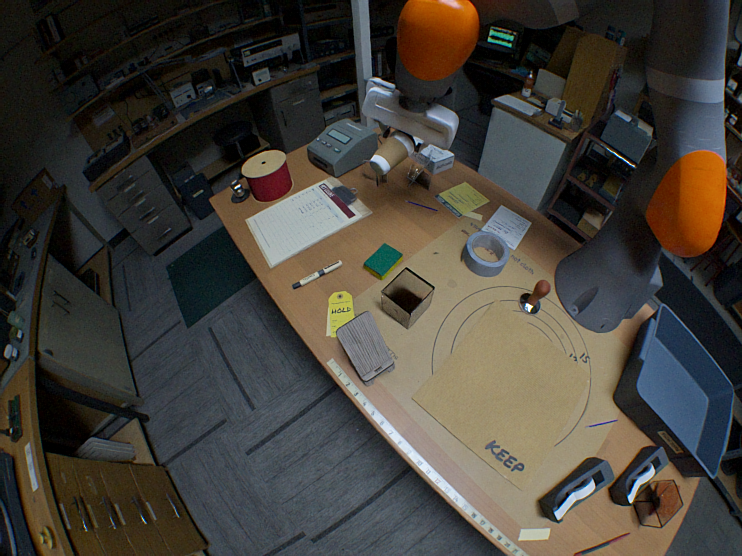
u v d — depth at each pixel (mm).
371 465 1131
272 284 667
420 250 701
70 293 1049
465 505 389
